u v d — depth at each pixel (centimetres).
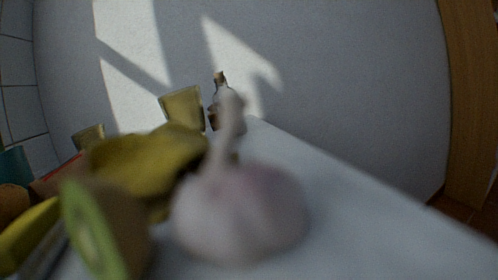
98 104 37.6
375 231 6.8
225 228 5.4
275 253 7.3
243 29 44.7
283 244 6.3
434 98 72.8
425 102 70.5
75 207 5.1
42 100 30.7
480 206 64.7
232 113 7.6
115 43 36.0
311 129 55.3
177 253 8.3
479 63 54.1
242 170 7.3
